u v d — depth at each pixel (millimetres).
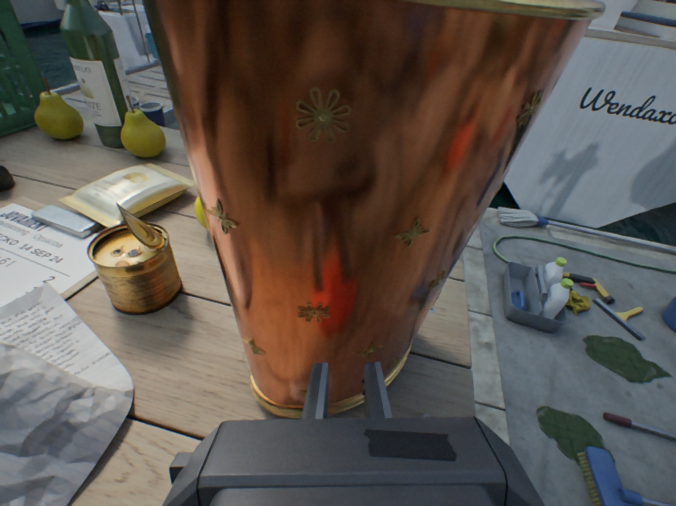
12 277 394
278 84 108
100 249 364
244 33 99
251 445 109
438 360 381
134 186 498
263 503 93
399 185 141
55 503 242
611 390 1335
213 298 409
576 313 1632
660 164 3474
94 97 601
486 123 137
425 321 417
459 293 461
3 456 231
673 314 1613
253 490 97
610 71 3106
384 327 229
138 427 292
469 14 102
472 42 108
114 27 4078
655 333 1596
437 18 100
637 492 995
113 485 260
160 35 116
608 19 4204
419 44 104
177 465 117
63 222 459
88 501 251
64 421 255
